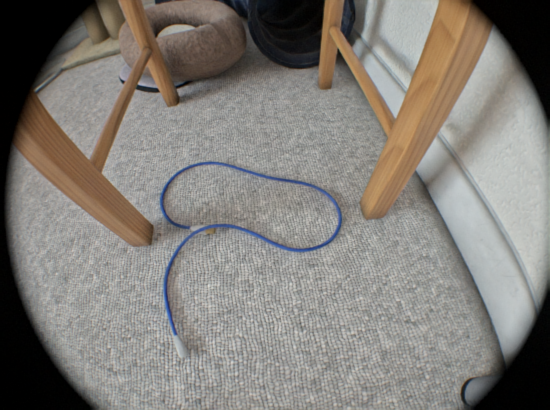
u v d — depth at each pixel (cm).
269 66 62.1
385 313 30.1
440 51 16.3
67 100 60.1
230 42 51.2
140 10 36.6
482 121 28.0
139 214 33.5
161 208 39.0
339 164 43.4
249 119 50.7
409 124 22.2
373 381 26.1
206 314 30.8
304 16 72.1
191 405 25.2
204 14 58.5
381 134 47.3
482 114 27.8
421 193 39.8
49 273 33.7
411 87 20.9
